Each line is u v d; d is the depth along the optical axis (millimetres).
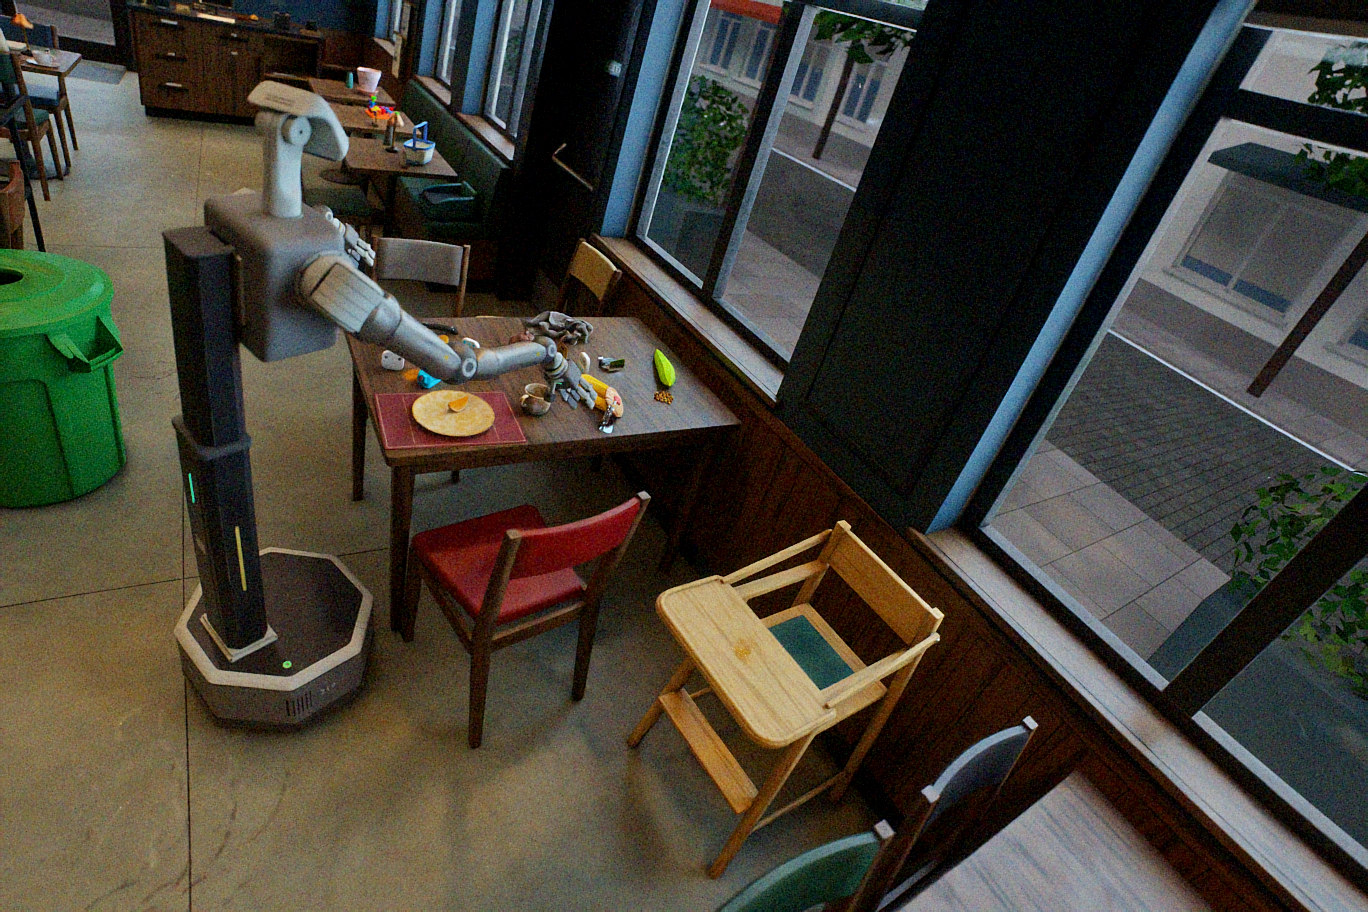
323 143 1236
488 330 2430
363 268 4241
